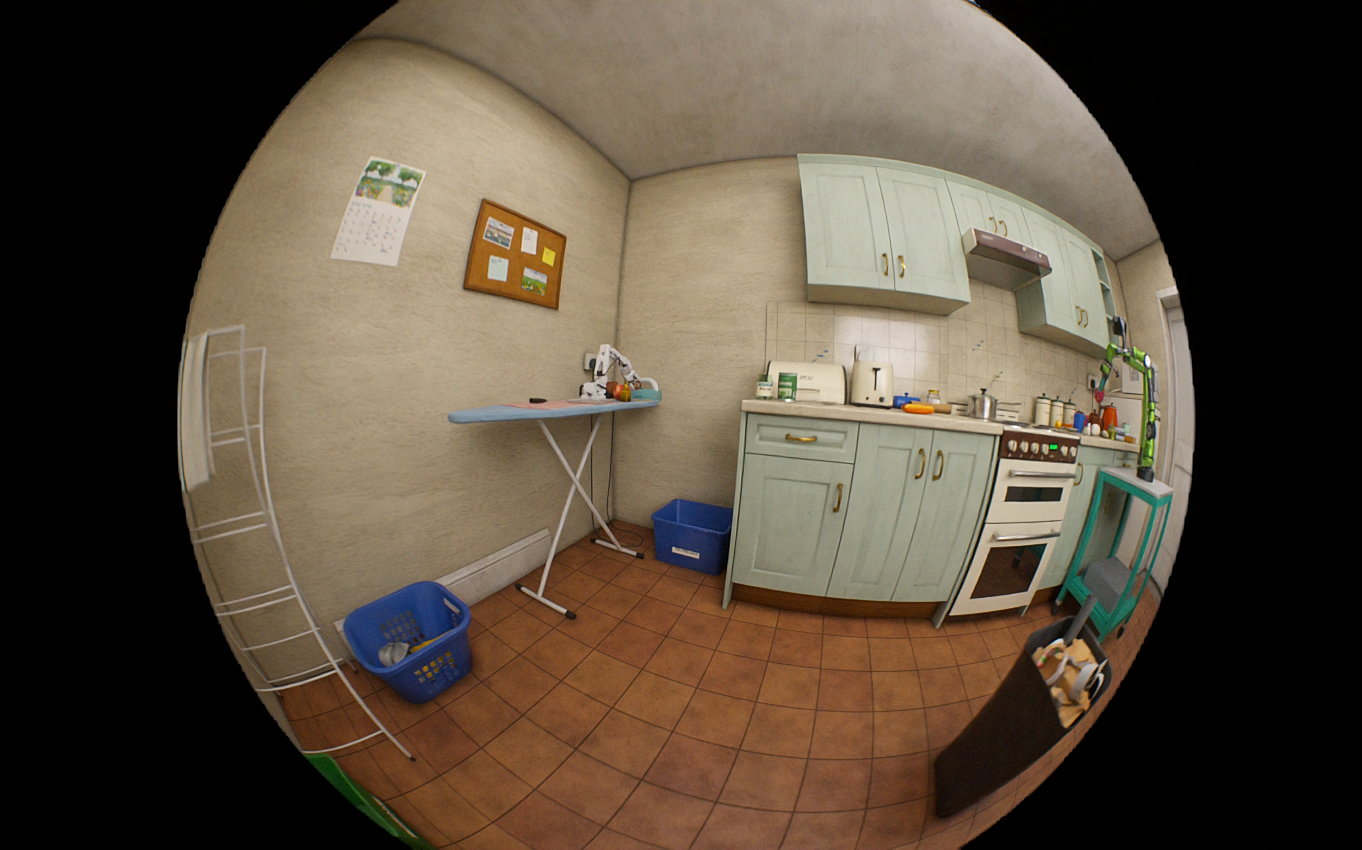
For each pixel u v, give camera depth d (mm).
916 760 286
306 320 367
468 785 204
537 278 1273
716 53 656
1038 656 178
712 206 1637
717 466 1791
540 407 1022
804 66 648
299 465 383
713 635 1043
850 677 740
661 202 1753
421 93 339
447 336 913
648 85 886
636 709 667
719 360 1727
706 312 1727
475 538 1075
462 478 1028
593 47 574
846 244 1134
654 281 1826
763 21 411
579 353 1652
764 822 241
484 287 1018
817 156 1084
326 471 486
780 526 1106
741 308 1651
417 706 389
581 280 1576
